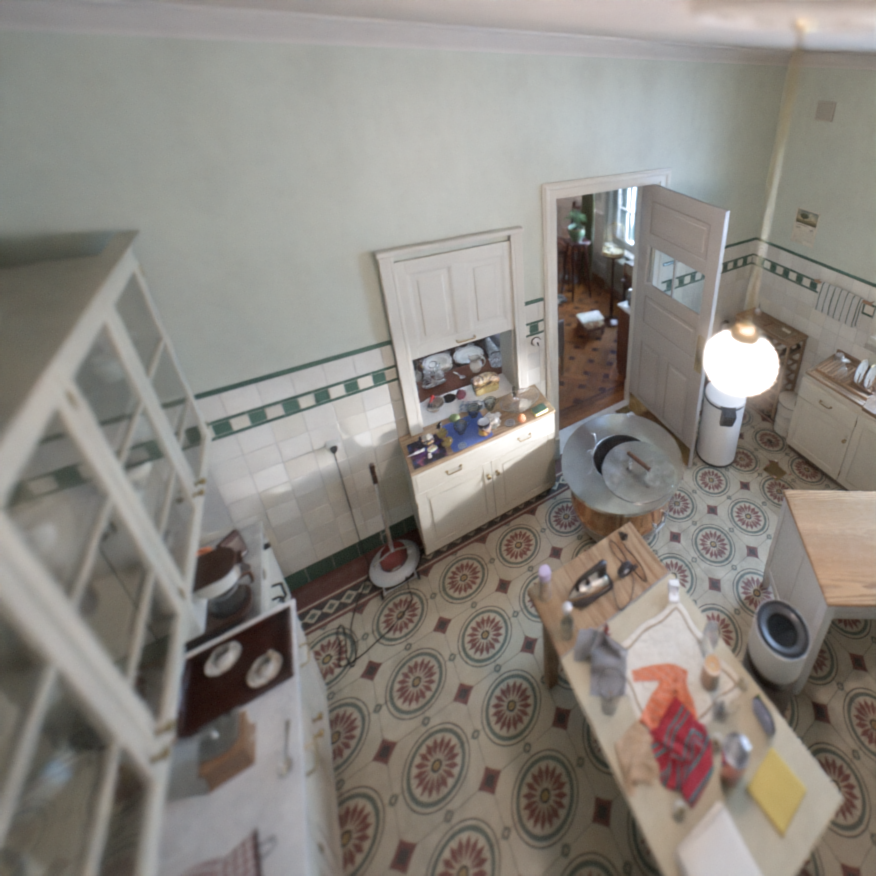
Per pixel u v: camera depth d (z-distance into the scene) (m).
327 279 2.410
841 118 3.691
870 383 3.662
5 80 1.580
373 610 2.854
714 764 1.714
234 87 1.931
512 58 2.570
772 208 4.411
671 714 1.823
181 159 1.914
